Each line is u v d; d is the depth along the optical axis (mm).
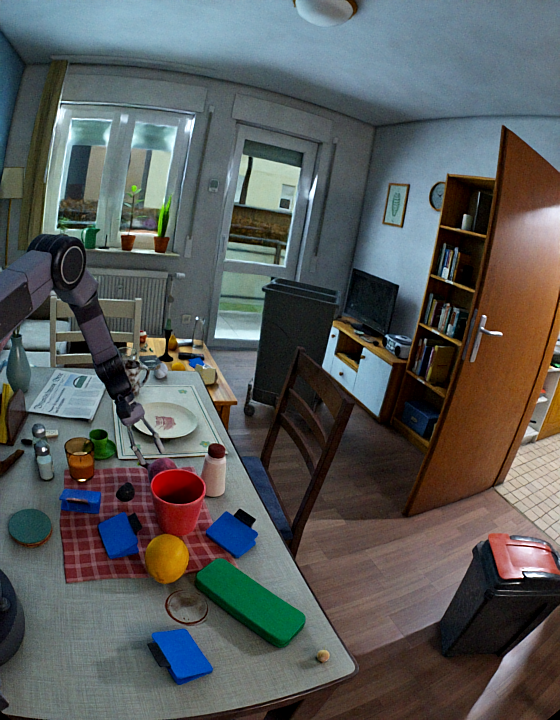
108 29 1776
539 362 2017
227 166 3238
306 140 3505
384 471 2384
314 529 1804
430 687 979
